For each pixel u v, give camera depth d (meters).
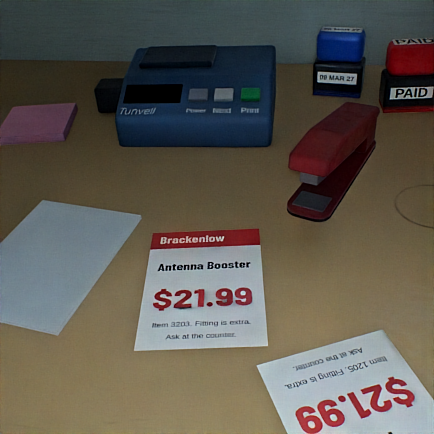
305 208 0.489
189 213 0.506
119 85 0.656
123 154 0.597
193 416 0.342
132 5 0.764
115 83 0.661
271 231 0.478
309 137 0.480
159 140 0.594
